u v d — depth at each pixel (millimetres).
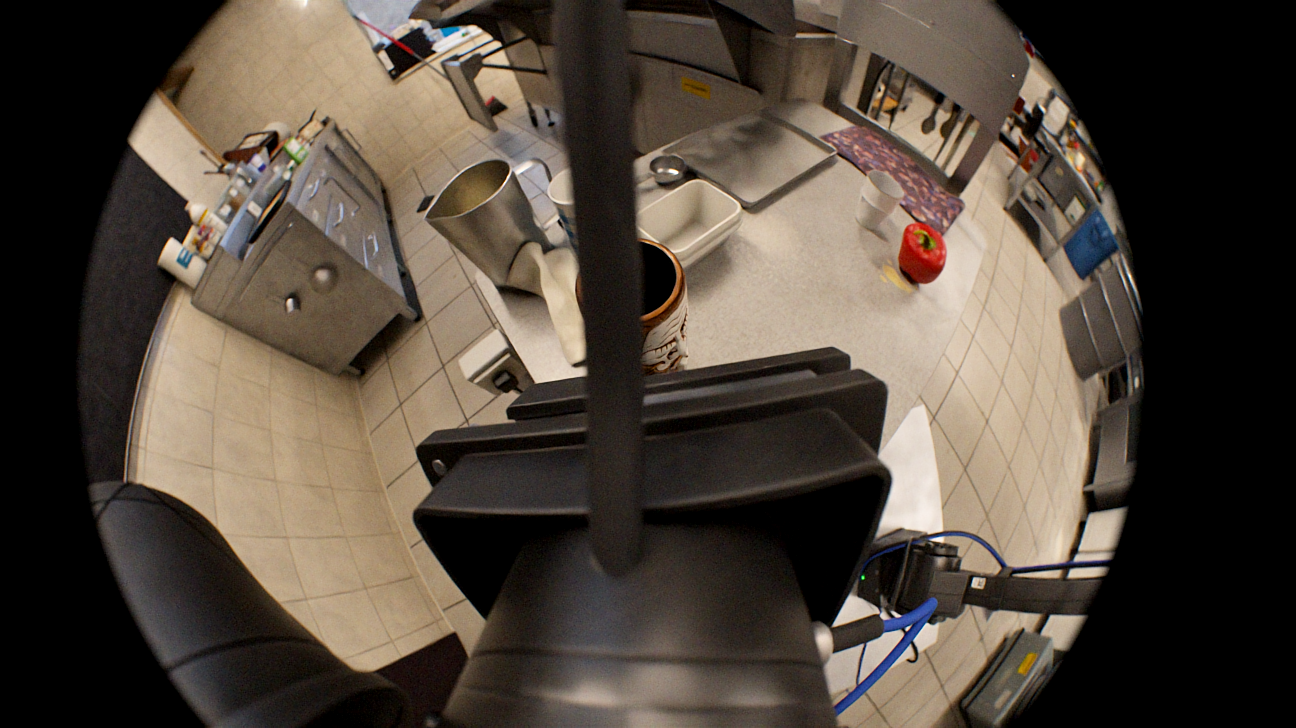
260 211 688
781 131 447
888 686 488
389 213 1918
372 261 1084
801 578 65
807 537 60
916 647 222
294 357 993
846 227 357
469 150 1970
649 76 778
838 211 369
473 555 62
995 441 682
